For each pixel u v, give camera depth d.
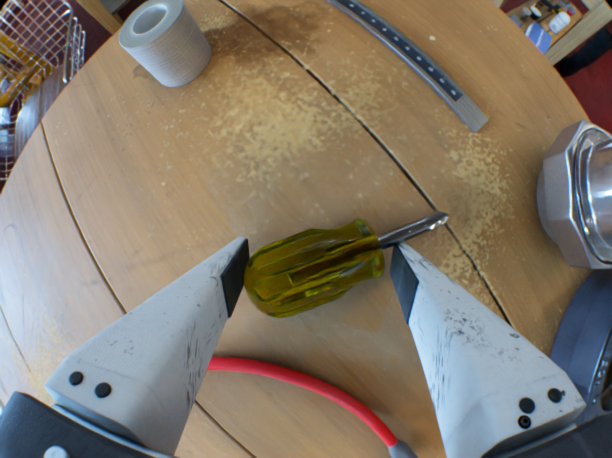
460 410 0.052
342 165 0.144
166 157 0.150
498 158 0.139
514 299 0.137
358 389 0.142
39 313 0.157
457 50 0.140
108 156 0.153
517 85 0.138
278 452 0.144
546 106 0.136
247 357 0.146
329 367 0.143
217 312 0.095
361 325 0.143
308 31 0.146
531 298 0.136
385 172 0.143
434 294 0.085
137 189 0.151
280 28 0.147
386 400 0.141
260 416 0.145
